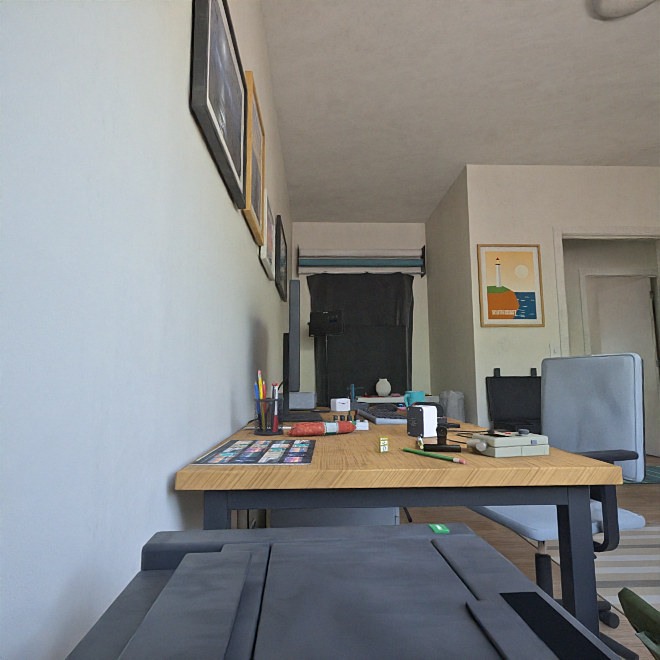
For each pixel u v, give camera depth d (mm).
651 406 4823
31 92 371
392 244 4706
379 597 281
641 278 5156
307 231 4692
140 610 304
